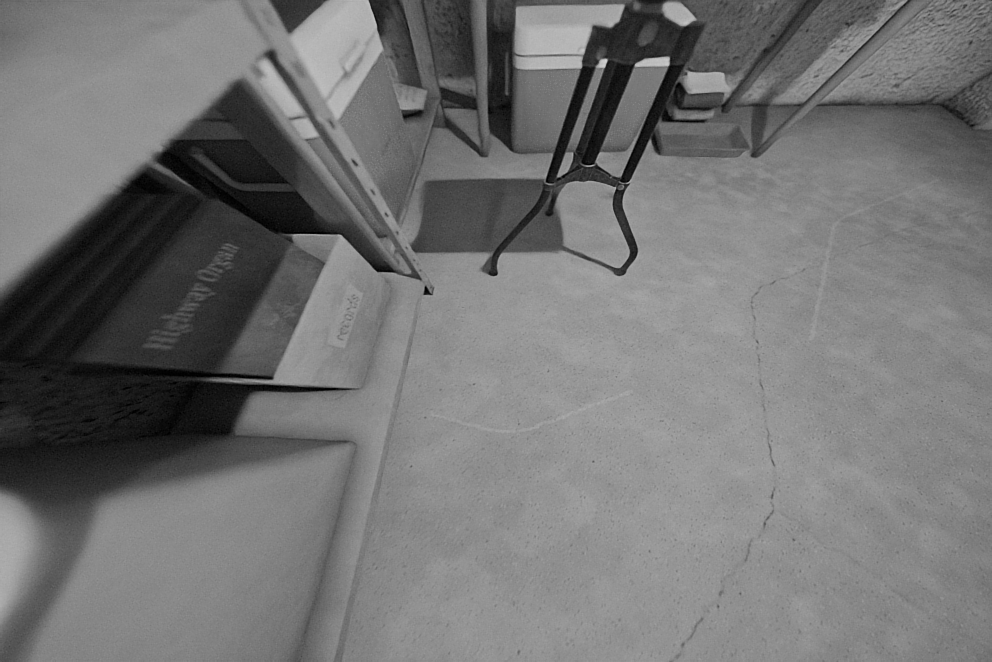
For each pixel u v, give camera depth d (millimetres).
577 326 687
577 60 746
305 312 367
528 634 431
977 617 427
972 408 571
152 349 286
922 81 1053
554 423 579
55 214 118
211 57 175
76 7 180
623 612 440
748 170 962
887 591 443
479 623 438
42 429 374
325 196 441
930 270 740
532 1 781
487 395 611
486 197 931
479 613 444
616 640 425
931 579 449
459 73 1090
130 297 276
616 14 713
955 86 1066
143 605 178
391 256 674
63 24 164
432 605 450
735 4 871
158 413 503
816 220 839
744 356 638
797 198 888
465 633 433
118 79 135
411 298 626
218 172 469
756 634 424
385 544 489
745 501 505
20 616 129
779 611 436
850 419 567
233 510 239
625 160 1009
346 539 418
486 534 492
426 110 995
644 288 737
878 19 893
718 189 919
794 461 534
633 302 716
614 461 542
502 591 456
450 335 685
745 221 845
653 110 376
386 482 535
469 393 614
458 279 768
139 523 174
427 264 797
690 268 764
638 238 823
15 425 352
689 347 653
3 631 116
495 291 745
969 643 414
